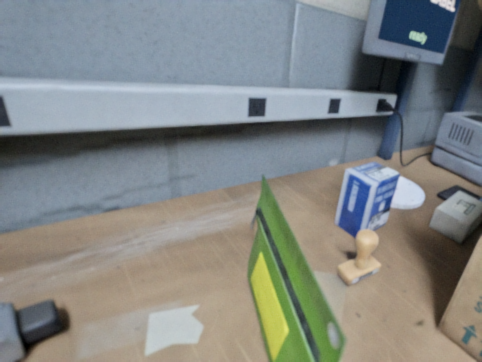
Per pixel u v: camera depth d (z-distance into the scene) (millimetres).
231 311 340
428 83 938
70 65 358
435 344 355
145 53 404
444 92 1037
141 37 393
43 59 340
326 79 642
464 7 898
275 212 331
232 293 362
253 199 553
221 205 516
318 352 228
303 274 260
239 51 490
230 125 534
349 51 653
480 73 1174
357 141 812
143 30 392
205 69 465
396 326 367
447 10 629
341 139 763
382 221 546
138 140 443
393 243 519
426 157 978
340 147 774
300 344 249
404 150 1016
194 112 437
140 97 383
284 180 643
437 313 398
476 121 839
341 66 655
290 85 585
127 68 397
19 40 322
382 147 870
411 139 1017
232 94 466
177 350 291
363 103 693
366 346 335
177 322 316
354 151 821
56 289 321
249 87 506
